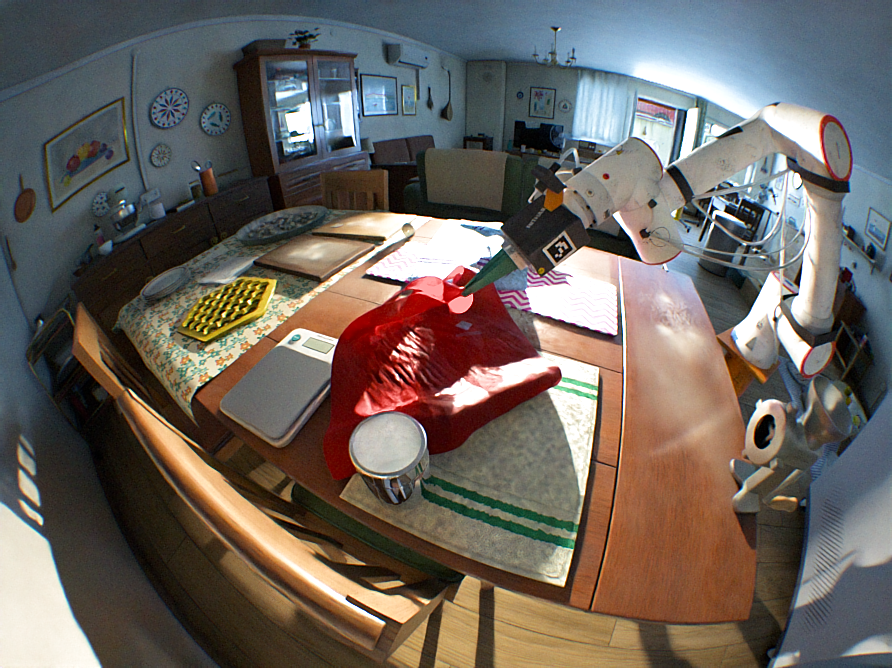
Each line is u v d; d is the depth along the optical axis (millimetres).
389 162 3366
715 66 1413
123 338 1163
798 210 2357
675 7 717
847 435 111
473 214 2119
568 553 256
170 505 859
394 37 2601
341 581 157
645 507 287
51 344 775
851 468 368
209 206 1487
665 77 2726
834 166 111
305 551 188
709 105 3010
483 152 1792
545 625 665
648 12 1011
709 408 387
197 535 798
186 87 1093
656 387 427
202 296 643
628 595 215
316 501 568
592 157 4557
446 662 590
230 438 708
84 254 839
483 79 4436
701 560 222
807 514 573
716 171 336
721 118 3032
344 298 618
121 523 674
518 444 360
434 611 684
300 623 643
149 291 661
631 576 230
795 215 2471
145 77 707
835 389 159
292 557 148
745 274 2283
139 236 1097
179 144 1322
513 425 381
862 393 980
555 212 377
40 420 407
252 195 1761
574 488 311
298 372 433
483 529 282
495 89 4506
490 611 715
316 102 1950
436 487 319
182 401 420
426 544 274
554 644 612
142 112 887
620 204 353
